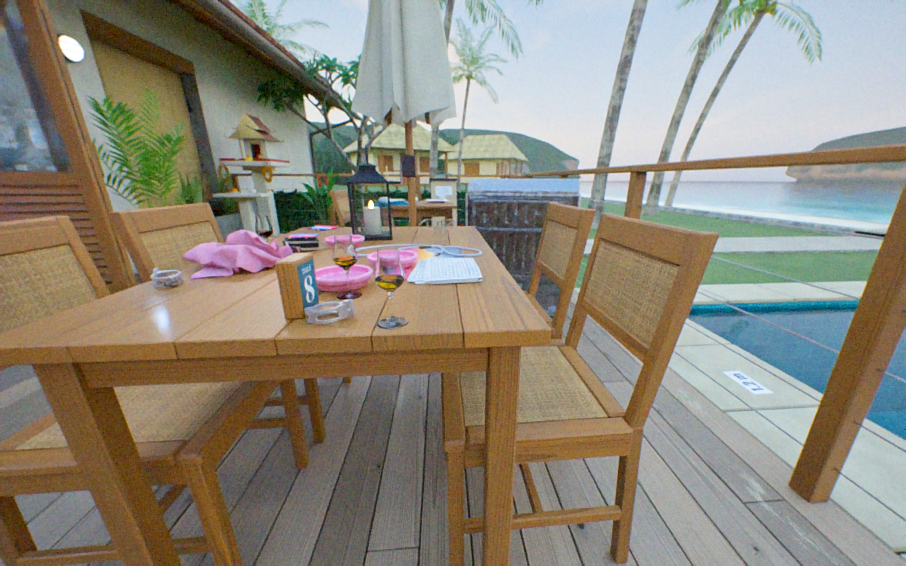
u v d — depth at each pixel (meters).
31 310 0.779
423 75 1.908
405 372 0.565
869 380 0.927
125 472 0.584
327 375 0.554
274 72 6.791
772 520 1.012
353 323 0.527
